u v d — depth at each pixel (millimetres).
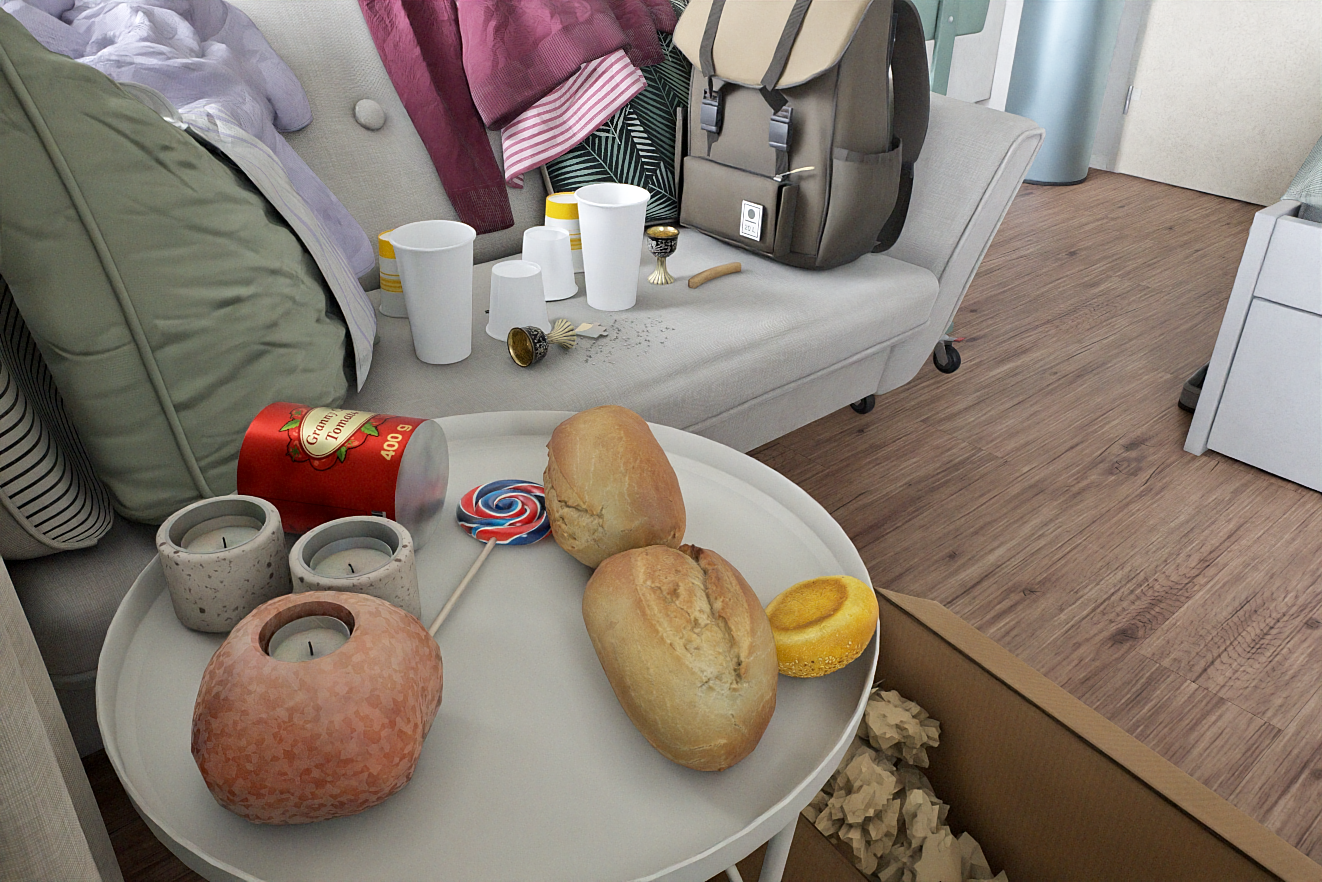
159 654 605
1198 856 844
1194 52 3179
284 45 1320
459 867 483
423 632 534
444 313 1092
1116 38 3180
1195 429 1824
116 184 751
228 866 451
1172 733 1251
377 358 1137
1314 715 1282
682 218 1466
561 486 640
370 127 1383
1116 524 1643
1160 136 3334
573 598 658
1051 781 956
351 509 655
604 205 1187
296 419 676
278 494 663
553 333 1145
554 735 556
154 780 524
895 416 1945
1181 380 2104
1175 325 2353
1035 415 1960
